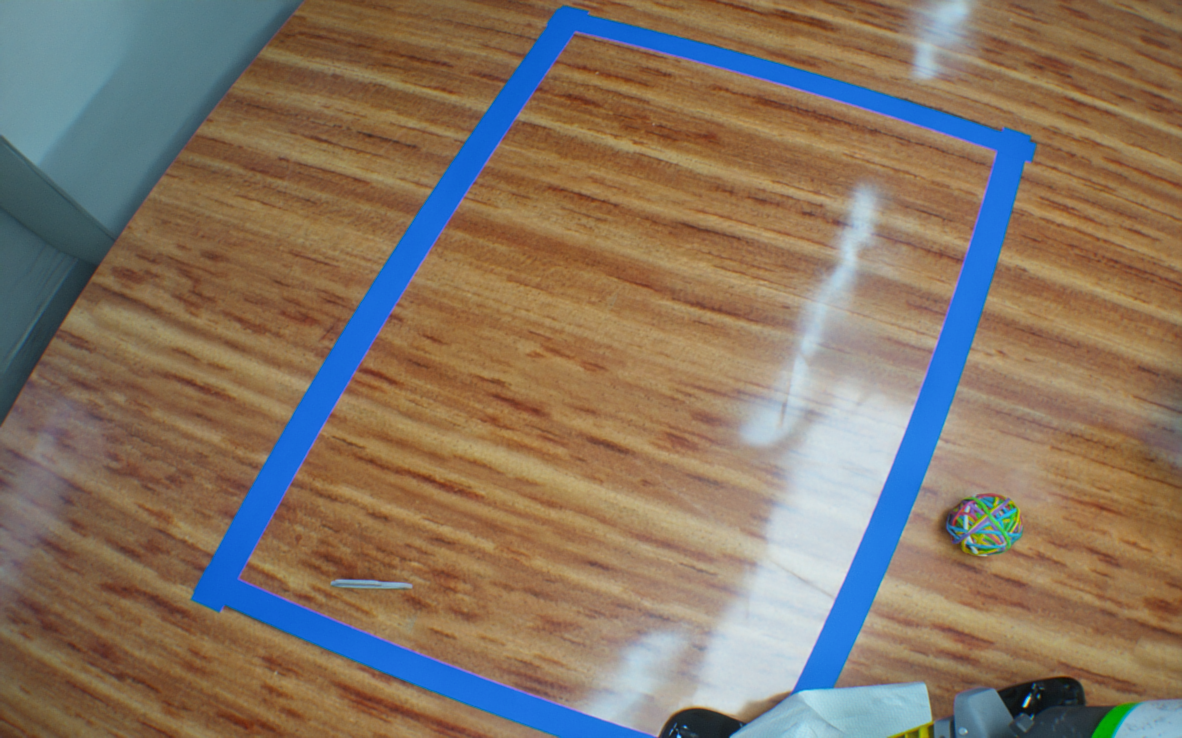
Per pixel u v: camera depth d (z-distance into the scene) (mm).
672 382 898
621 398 894
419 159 990
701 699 795
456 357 912
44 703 794
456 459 877
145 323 933
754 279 933
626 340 914
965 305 918
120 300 943
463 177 980
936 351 902
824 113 1000
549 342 915
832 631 813
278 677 807
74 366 918
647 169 978
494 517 858
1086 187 964
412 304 932
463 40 1045
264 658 814
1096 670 787
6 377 1580
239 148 1003
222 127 1014
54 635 819
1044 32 1042
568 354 910
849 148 983
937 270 932
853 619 816
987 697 576
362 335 921
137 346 924
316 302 935
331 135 1004
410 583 838
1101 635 799
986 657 798
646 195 967
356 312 930
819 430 879
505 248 950
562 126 999
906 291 925
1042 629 805
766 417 884
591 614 825
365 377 907
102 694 799
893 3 1057
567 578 837
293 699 800
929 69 1021
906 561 833
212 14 1214
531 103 1011
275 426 891
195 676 807
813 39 1037
